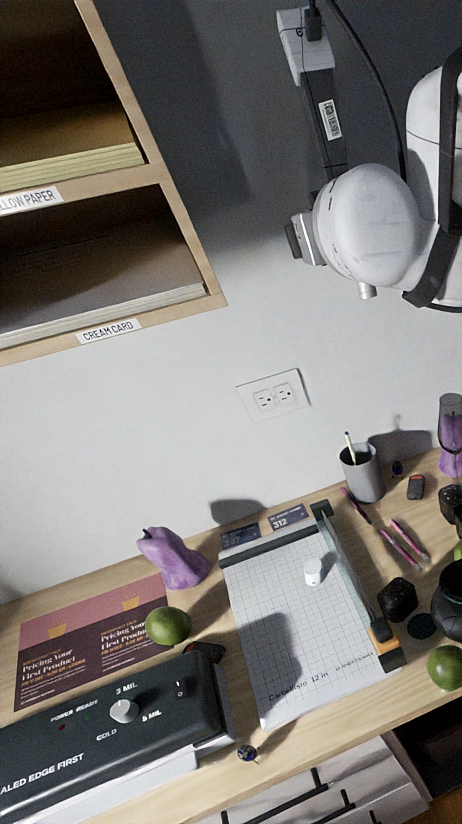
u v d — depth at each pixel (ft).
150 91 1.690
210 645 2.560
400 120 2.043
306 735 2.276
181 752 2.129
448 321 2.813
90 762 1.963
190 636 2.664
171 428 2.582
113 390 2.329
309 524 3.030
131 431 2.505
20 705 2.485
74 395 2.274
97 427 2.420
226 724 2.201
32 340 1.396
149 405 2.449
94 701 2.126
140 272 1.556
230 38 1.679
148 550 2.596
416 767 4.011
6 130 1.435
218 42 1.675
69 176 1.189
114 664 2.590
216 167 1.906
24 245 1.820
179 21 1.606
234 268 2.176
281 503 3.259
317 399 2.821
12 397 2.175
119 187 1.231
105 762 1.959
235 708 2.386
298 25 1.137
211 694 2.173
